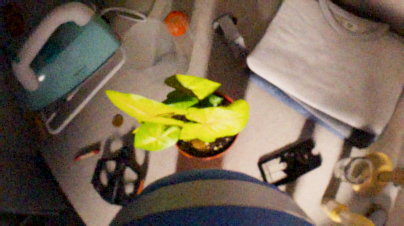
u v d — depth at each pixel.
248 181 0.067
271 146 0.358
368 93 0.278
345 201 0.255
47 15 0.382
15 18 0.558
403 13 0.288
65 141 0.465
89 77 0.445
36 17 0.595
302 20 0.378
